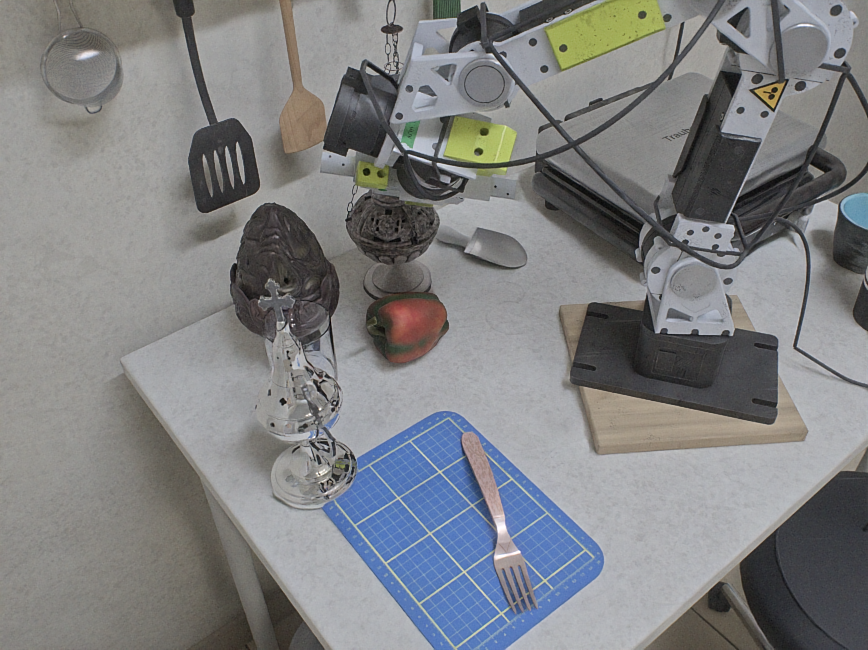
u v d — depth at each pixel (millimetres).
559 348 946
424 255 1079
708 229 739
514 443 844
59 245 862
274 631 1492
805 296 893
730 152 689
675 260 772
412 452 834
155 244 935
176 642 1356
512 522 771
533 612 704
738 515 776
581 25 625
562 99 1255
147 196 897
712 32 1414
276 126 954
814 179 1006
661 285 793
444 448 837
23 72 751
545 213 1146
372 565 739
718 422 839
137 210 898
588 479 810
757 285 1024
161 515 1175
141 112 842
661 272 783
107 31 779
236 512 787
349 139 712
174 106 862
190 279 991
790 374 911
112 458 1061
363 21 955
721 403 845
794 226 873
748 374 875
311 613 709
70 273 886
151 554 1205
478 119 717
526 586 722
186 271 981
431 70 656
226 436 857
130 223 901
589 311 953
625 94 1185
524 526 767
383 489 800
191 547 1254
